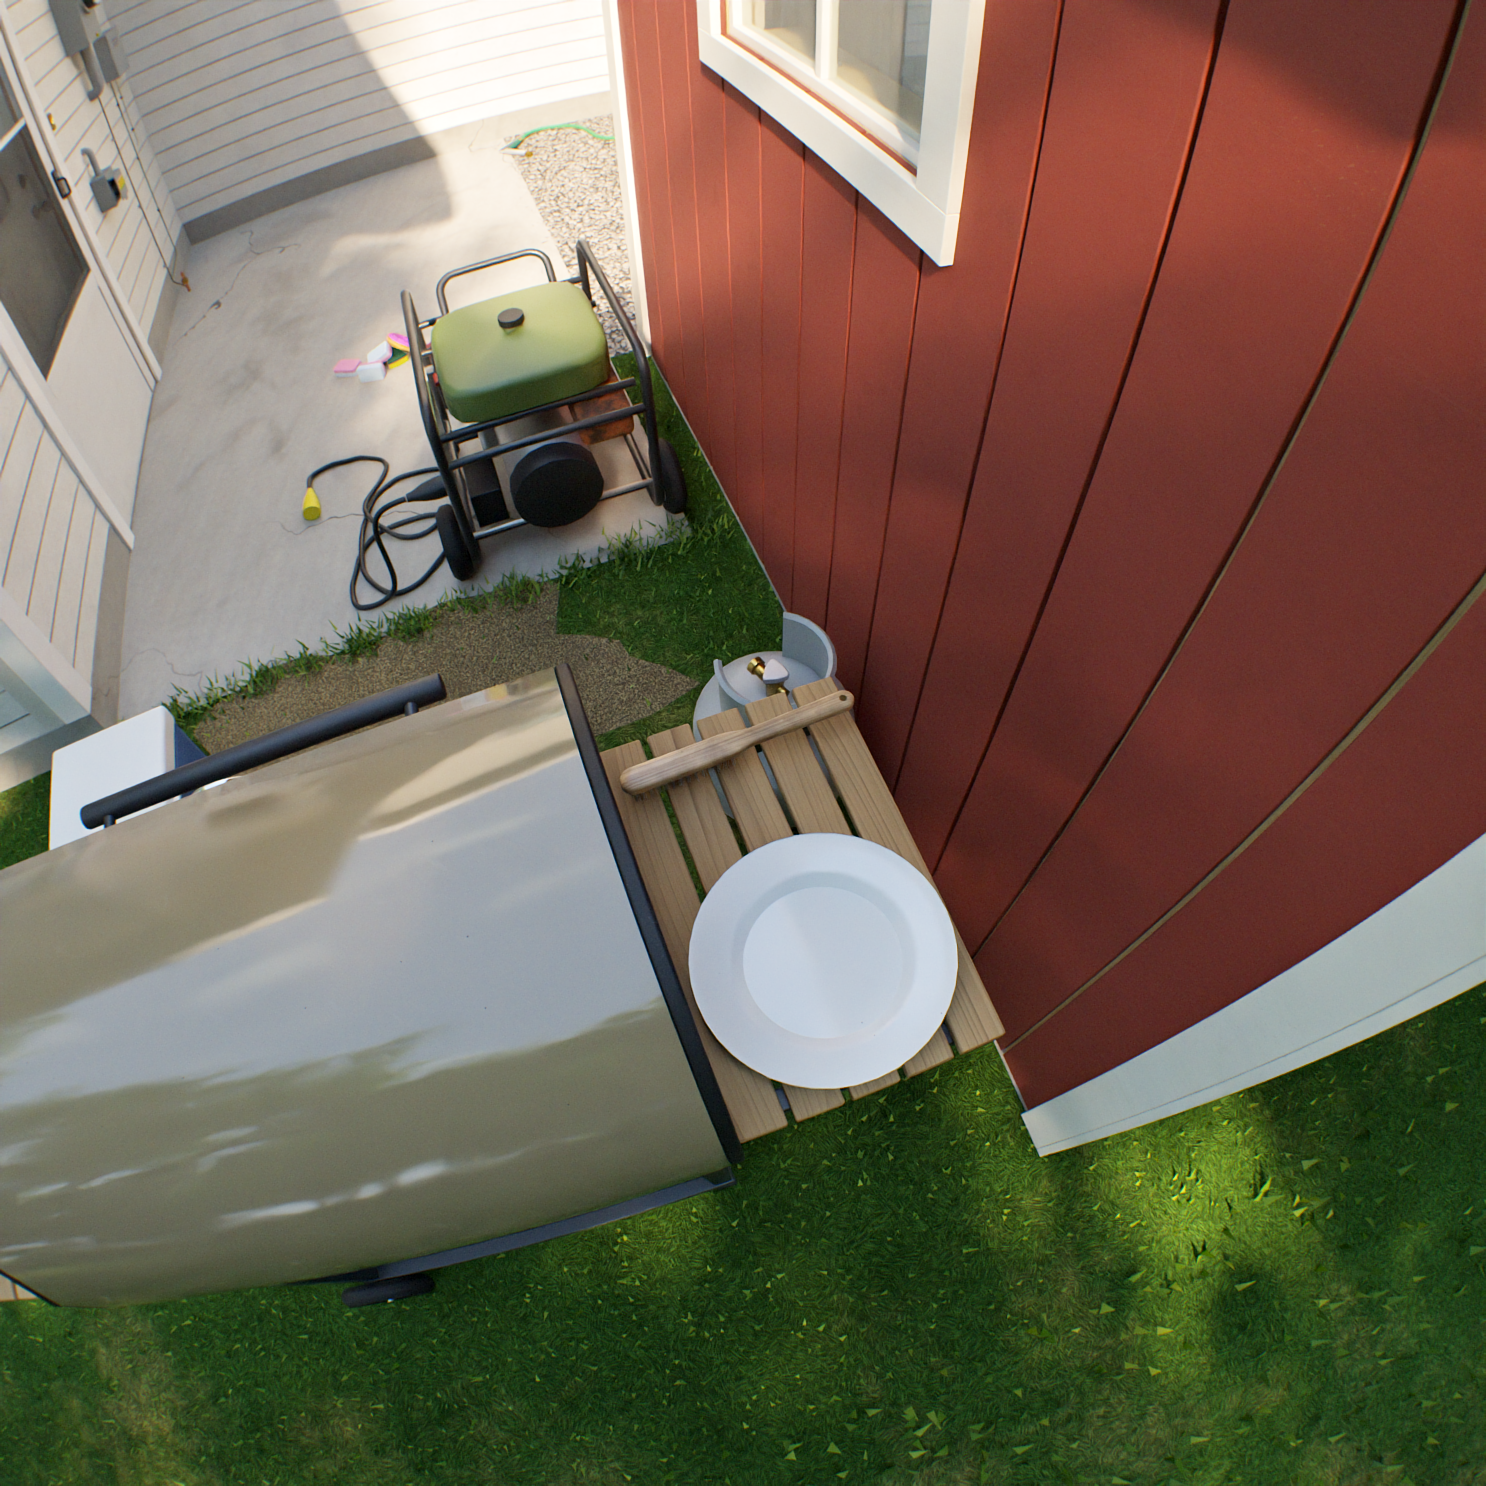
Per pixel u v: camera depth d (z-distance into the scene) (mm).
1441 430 427
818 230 1221
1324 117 397
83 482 2113
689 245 1878
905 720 1618
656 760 981
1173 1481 1172
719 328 1893
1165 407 693
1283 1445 1168
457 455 2396
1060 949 1262
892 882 924
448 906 651
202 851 681
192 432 2669
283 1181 586
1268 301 529
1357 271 439
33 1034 583
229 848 678
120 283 2546
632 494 2396
